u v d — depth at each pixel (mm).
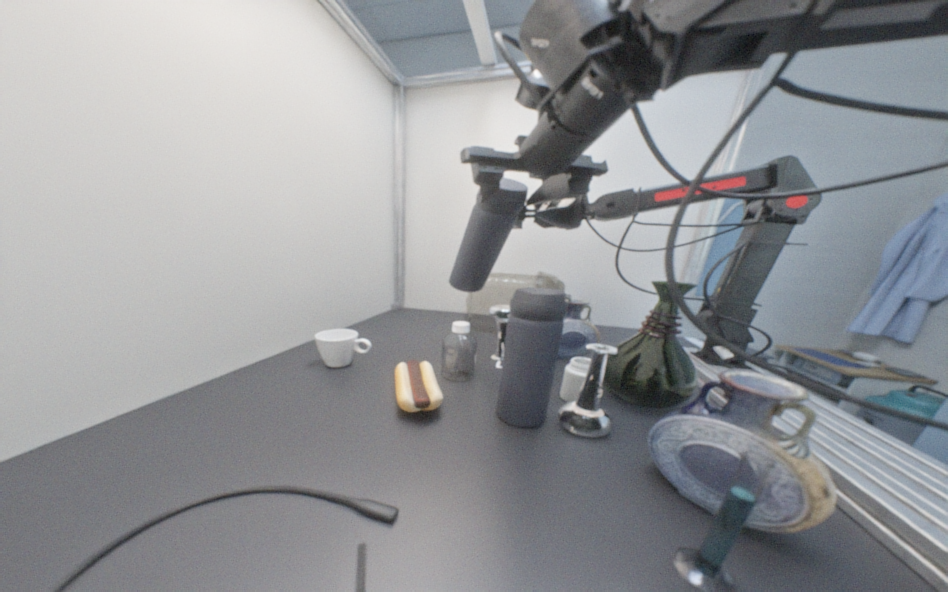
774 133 1754
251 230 528
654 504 280
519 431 386
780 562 231
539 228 938
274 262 584
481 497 281
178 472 298
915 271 1568
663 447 296
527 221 941
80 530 236
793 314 2004
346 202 768
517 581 211
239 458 320
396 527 248
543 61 228
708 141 769
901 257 1634
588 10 201
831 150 1718
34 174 297
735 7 170
